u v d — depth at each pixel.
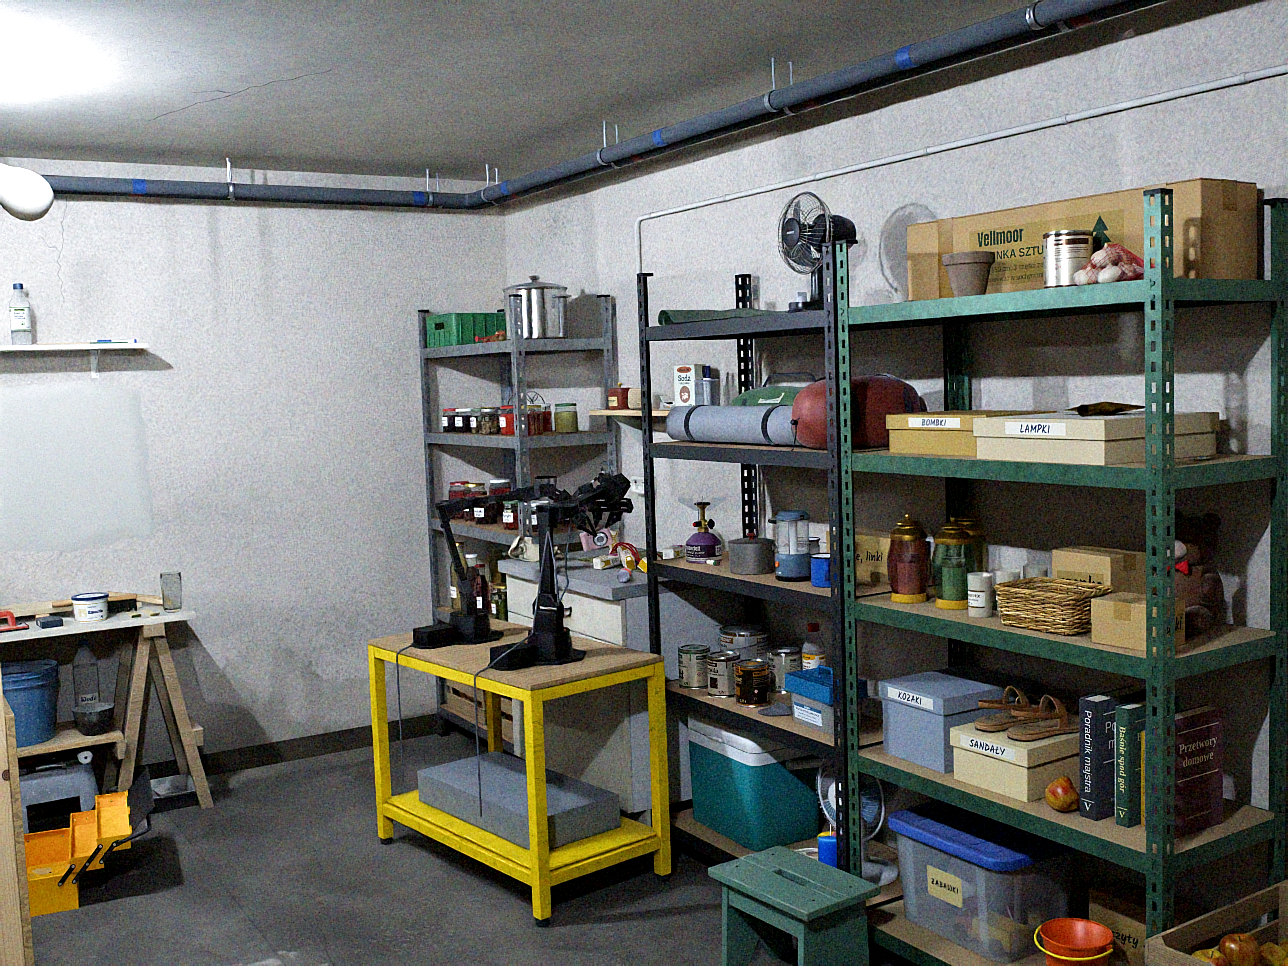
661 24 3.130
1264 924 2.706
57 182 4.398
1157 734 2.402
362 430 5.254
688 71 3.627
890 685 3.110
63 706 4.700
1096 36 2.911
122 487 4.769
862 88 3.300
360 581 5.280
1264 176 2.592
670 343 4.505
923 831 3.054
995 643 2.736
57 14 2.853
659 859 3.782
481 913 3.613
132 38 3.073
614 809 3.818
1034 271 2.813
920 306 2.856
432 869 3.955
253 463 5.027
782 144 3.900
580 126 4.366
